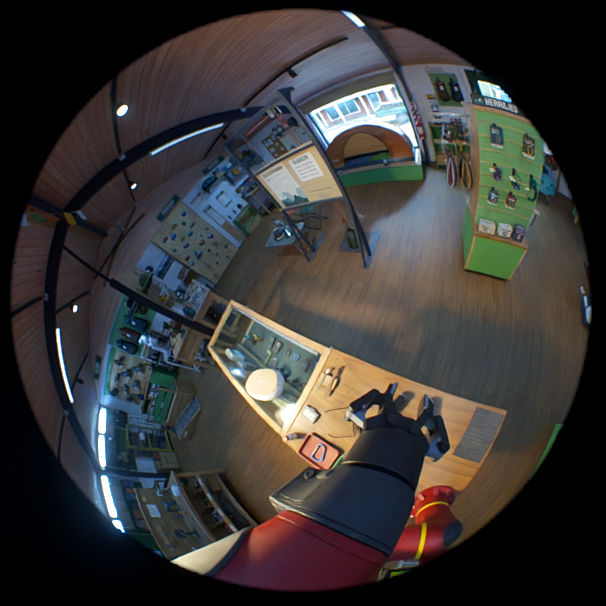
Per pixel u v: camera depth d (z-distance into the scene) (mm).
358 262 2089
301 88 1399
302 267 2650
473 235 852
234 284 3730
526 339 547
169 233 3057
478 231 797
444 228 1534
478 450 210
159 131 897
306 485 77
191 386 2922
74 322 1132
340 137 2298
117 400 2307
